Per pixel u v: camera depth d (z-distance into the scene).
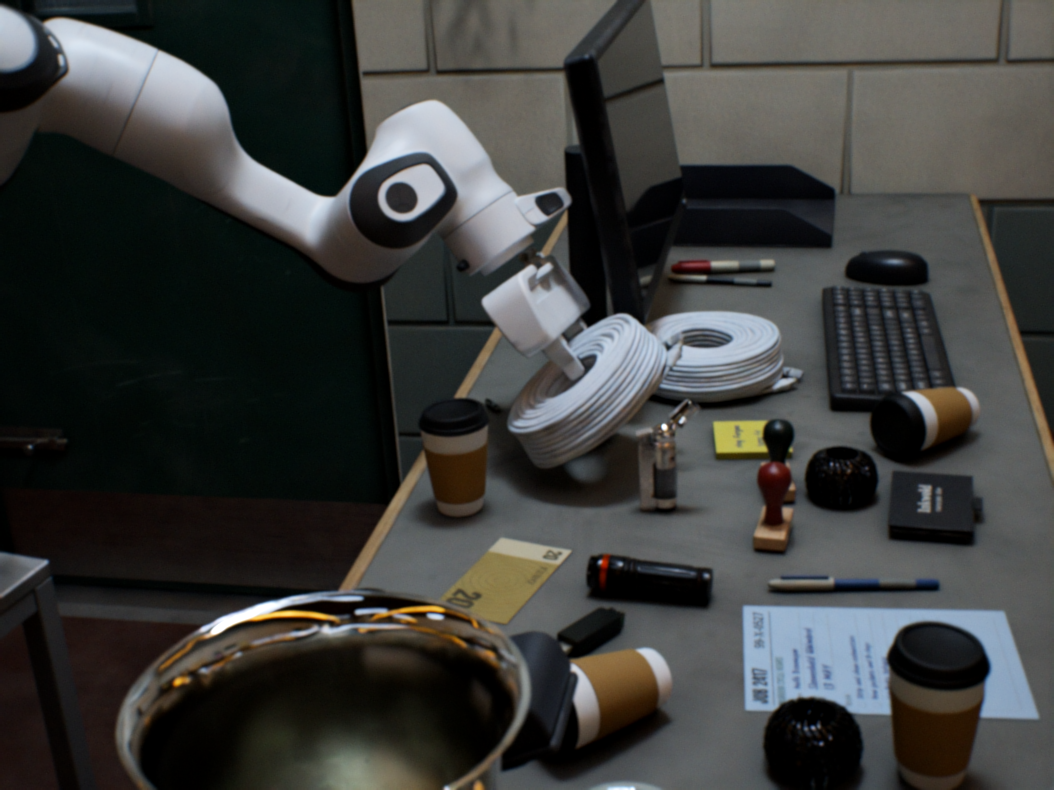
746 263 2.015
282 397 2.864
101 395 2.947
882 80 2.280
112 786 2.515
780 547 1.298
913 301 1.820
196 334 2.845
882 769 1.018
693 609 1.225
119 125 1.331
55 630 1.330
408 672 0.820
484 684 0.779
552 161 2.441
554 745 0.868
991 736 1.045
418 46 2.407
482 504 1.413
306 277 2.747
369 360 2.792
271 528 2.994
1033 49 2.217
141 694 0.749
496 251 1.456
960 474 1.424
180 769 0.765
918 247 2.081
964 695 0.948
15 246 2.847
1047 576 1.241
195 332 2.844
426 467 1.509
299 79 2.592
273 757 0.829
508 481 1.467
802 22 2.269
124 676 2.828
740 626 1.197
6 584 1.275
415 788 0.846
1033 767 1.011
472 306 2.578
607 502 1.413
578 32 2.346
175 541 3.056
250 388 2.870
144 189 2.741
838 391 1.579
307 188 2.674
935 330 1.744
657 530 1.355
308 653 0.822
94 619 3.031
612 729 1.050
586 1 2.323
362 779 0.851
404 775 0.845
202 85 1.360
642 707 1.060
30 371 2.959
